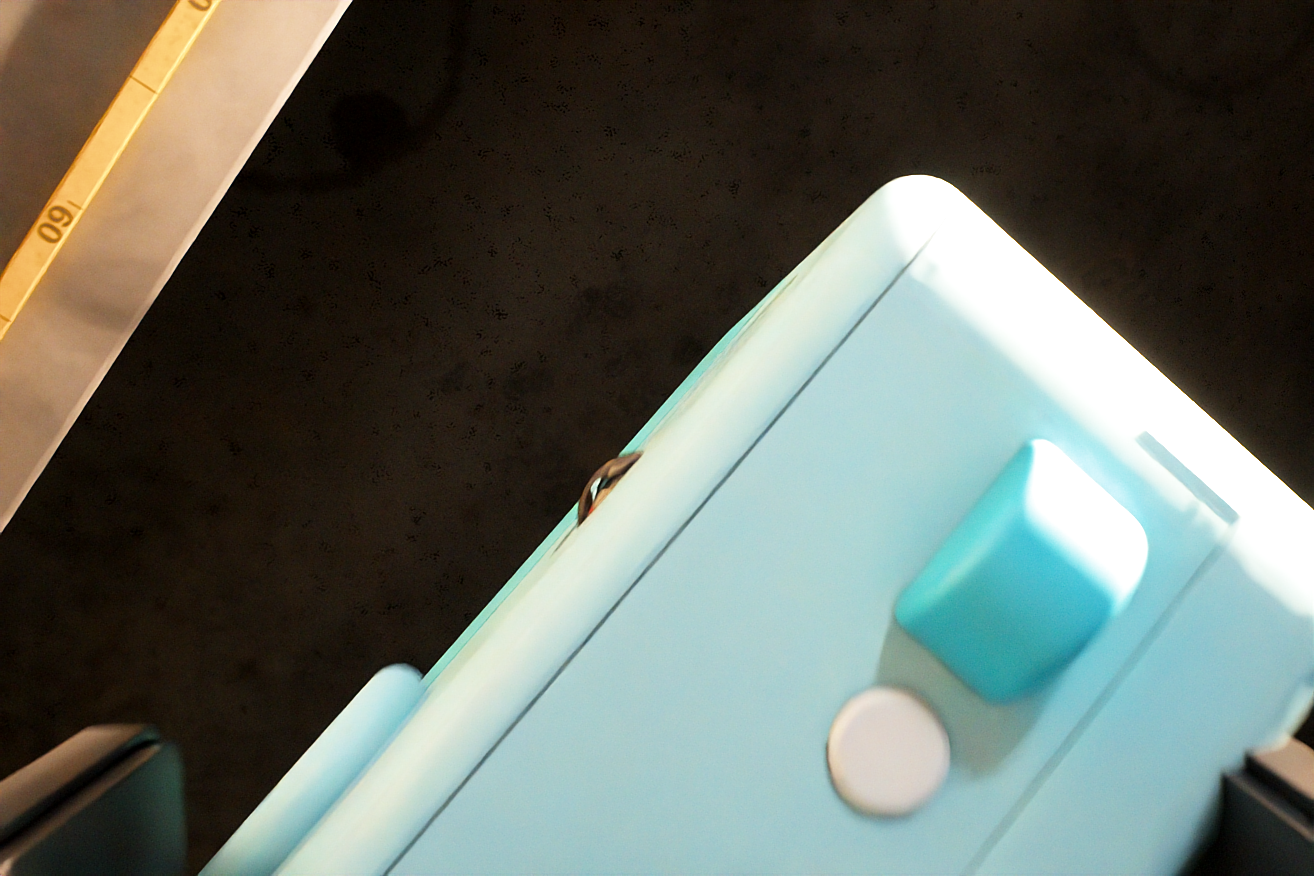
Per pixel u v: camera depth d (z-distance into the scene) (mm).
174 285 1332
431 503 1467
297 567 1452
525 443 1472
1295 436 1723
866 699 100
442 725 98
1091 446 105
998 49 1466
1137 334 1619
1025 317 106
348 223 1355
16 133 440
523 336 1435
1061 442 105
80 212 443
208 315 1349
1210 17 1516
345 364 1397
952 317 105
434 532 1478
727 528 101
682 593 100
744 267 1472
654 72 1383
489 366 1436
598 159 1396
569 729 98
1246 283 1635
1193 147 1561
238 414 1386
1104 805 103
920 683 102
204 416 1378
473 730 97
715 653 100
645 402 1490
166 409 1367
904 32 1435
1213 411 1680
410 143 1346
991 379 104
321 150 1327
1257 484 110
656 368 1483
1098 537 97
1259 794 98
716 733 99
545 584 102
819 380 103
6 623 1394
